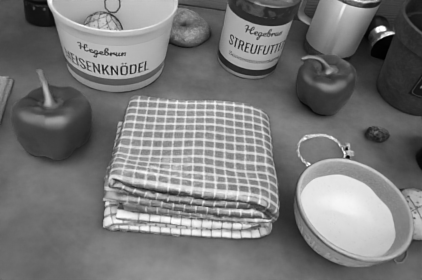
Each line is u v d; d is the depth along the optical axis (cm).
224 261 40.8
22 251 38.6
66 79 55.2
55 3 51.9
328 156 52.6
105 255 39.5
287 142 53.3
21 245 39.0
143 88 56.2
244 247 42.2
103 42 47.6
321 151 53.1
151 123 43.8
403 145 56.1
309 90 54.1
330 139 54.8
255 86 60.0
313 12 73.2
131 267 39.1
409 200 42.5
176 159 40.5
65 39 50.0
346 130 56.5
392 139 56.6
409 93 57.7
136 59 50.9
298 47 68.6
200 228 41.4
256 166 41.1
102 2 59.4
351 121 57.9
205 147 41.7
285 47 68.0
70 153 44.5
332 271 41.8
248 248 42.2
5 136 47.3
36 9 60.2
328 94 52.8
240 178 39.5
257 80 61.0
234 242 42.4
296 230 44.5
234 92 58.4
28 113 41.1
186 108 45.7
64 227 40.8
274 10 51.8
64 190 43.7
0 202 41.7
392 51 58.0
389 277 42.3
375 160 53.4
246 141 42.9
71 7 56.2
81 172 45.5
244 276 40.1
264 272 40.7
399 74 57.4
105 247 40.0
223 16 71.7
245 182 38.9
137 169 37.9
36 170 44.8
